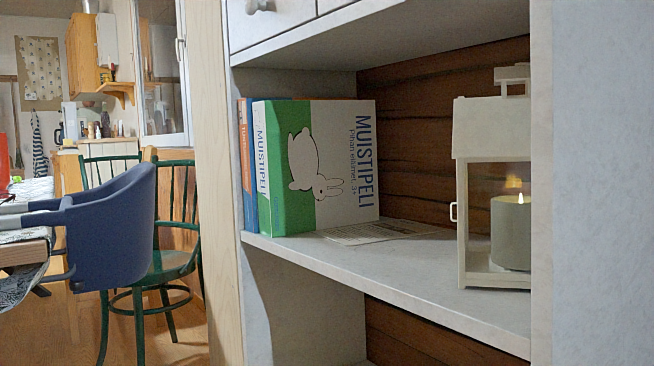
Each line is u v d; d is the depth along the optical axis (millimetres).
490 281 529
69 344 2290
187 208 2741
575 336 402
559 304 386
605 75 402
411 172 991
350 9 576
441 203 905
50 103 5772
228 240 989
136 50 3505
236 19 866
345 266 655
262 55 793
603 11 396
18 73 5579
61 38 5784
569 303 394
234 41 882
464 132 536
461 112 556
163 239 3309
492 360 831
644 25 433
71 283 1182
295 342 1022
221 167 986
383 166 1047
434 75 909
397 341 1077
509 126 525
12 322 2604
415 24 608
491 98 557
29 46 5619
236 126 925
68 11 5468
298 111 871
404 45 758
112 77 3703
